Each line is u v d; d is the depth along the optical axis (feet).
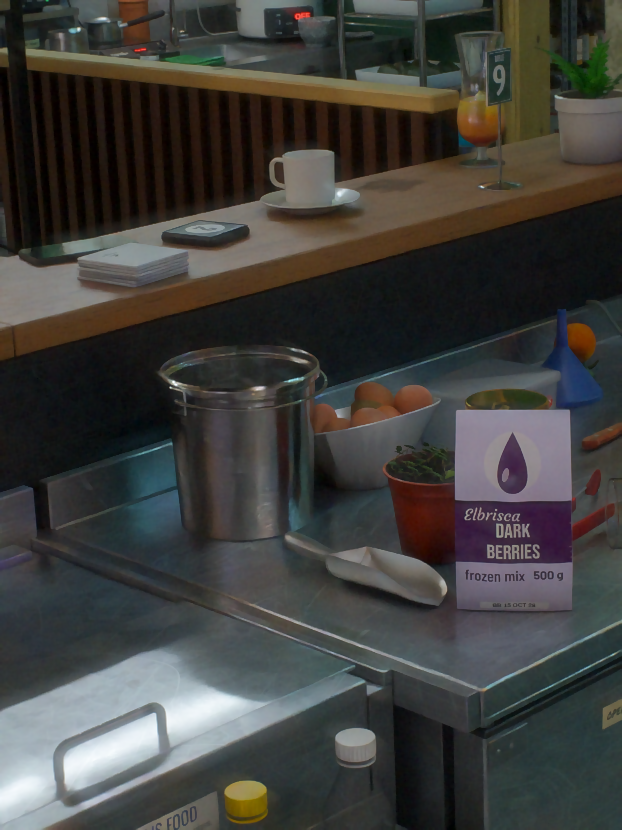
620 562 7.277
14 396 7.702
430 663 6.509
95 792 5.760
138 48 21.440
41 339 7.762
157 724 6.104
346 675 6.448
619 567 7.231
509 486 6.741
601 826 6.917
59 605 7.197
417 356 9.289
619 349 9.987
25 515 7.743
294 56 21.678
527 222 9.671
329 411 8.186
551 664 6.535
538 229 9.735
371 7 21.592
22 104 12.162
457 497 6.788
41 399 7.796
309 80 11.405
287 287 8.618
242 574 7.321
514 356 9.657
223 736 6.068
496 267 9.567
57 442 7.892
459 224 9.348
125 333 8.032
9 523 7.695
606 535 7.542
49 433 7.855
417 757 6.603
